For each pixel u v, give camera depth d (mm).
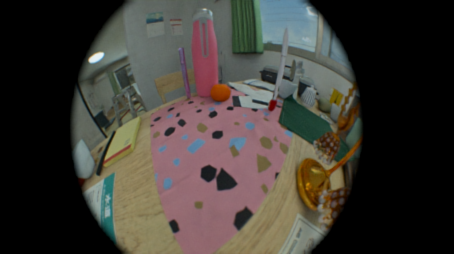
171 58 930
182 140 115
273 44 449
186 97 244
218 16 566
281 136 110
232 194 64
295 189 54
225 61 882
